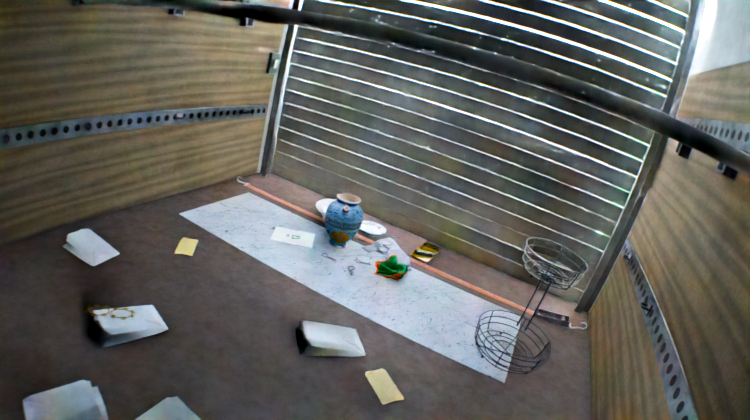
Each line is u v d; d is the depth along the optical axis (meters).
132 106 1.460
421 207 2.085
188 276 1.323
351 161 2.191
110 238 1.381
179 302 1.187
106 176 1.470
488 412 1.073
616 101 0.509
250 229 1.749
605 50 1.473
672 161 1.288
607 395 1.065
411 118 1.973
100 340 0.935
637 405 0.835
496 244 1.954
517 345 1.420
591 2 1.441
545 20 1.553
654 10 1.317
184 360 0.981
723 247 0.719
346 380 1.082
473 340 1.390
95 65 1.231
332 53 2.061
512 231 1.902
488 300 1.687
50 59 1.056
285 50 2.115
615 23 1.420
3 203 1.070
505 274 1.967
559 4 1.506
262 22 1.922
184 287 1.262
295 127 2.297
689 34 1.248
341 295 1.464
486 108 1.791
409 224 2.139
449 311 1.534
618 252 1.653
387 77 1.964
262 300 1.320
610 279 1.609
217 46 1.735
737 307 0.576
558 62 1.586
